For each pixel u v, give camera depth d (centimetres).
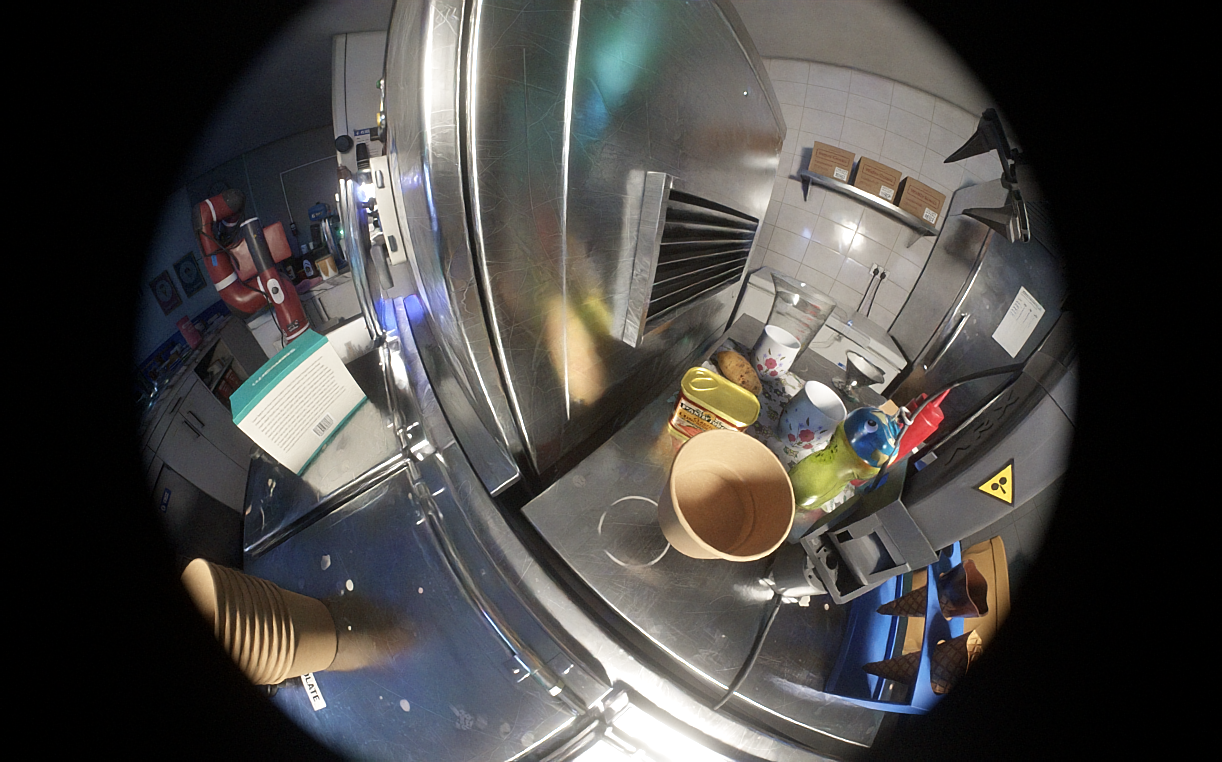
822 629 10.2
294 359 14.4
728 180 24.9
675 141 15.0
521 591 15.3
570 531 20.9
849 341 91.0
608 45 6.6
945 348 45.0
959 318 37.4
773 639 11.1
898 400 73.8
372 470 18.9
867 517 9.4
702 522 14.6
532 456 26.0
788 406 29.1
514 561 17.7
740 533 13.7
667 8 5.3
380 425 23.3
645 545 20.2
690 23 6.8
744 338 53.5
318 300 74.1
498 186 9.5
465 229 9.7
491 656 9.1
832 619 10.6
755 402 25.6
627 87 9.4
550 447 27.9
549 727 5.1
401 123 7.9
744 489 15.5
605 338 23.9
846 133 65.4
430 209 8.0
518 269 13.3
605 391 30.2
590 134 10.5
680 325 38.2
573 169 11.5
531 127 8.4
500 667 8.5
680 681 15.3
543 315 16.8
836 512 13.4
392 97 8.8
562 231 13.9
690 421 28.3
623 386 34.3
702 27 7.4
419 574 12.7
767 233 146.1
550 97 7.8
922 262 67.1
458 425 29.6
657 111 12.0
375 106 58.6
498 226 10.8
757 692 7.0
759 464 14.6
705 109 14.5
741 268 47.0
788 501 11.2
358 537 13.0
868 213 84.1
